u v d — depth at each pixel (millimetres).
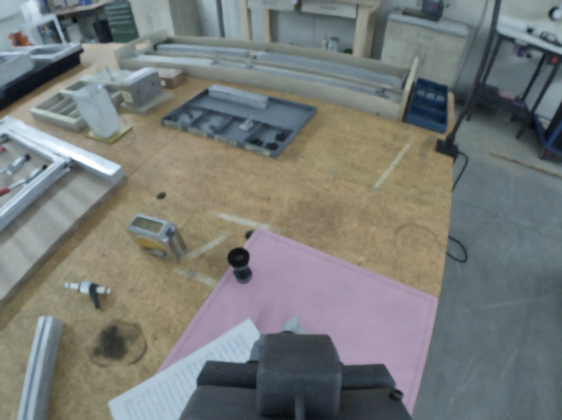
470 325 1161
